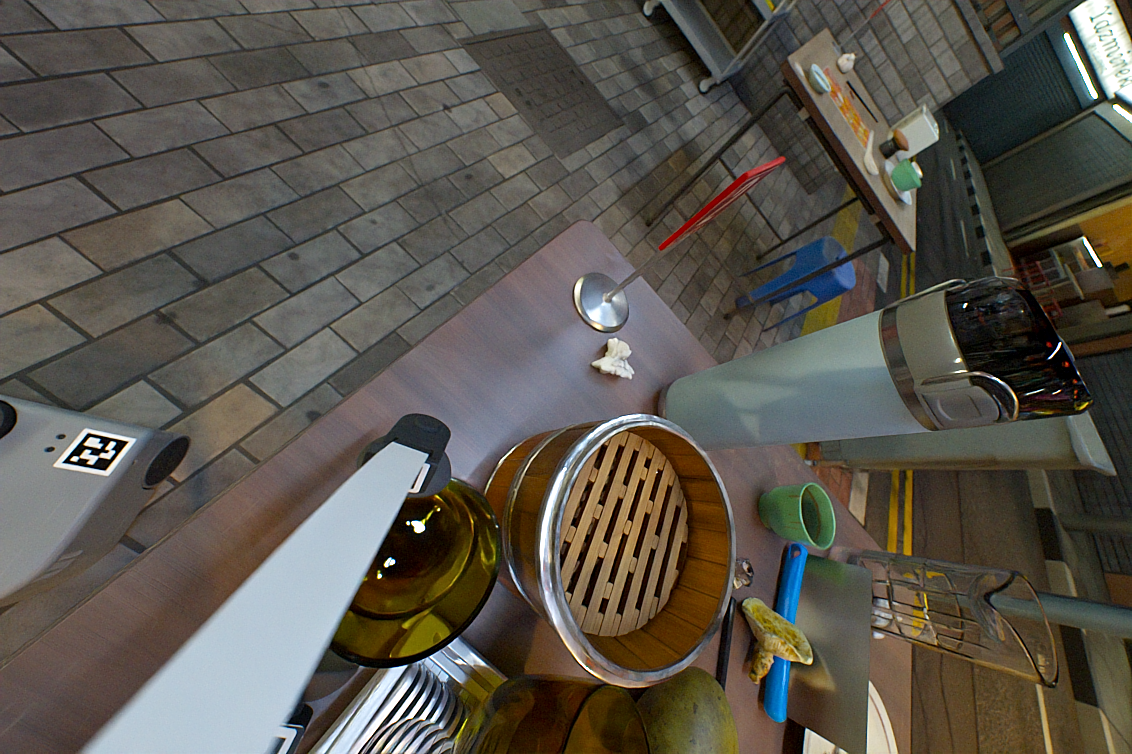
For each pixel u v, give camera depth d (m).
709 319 1.692
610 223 1.514
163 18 0.868
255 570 0.182
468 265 1.110
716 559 0.207
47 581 0.510
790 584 0.368
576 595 0.183
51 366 0.629
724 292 1.825
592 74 1.756
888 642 0.454
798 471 0.457
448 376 0.260
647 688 0.273
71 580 0.578
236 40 0.942
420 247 1.044
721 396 0.281
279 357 0.801
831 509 0.375
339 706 0.184
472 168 1.222
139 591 0.162
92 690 0.148
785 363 0.240
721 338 1.703
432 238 1.071
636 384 0.354
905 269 3.768
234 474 0.710
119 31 0.815
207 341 0.746
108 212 0.722
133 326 0.695
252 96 0.922
